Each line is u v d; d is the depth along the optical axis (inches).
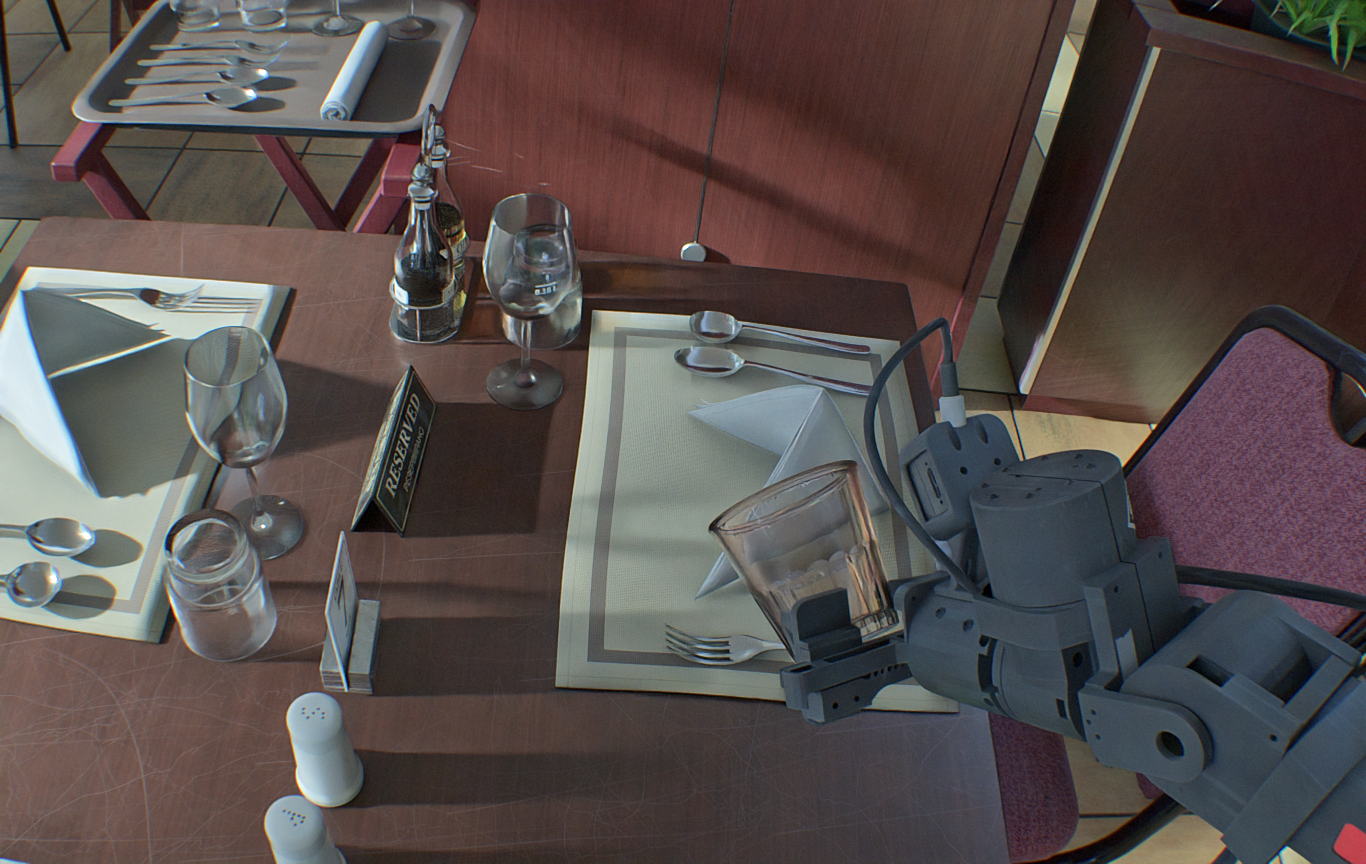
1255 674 14.90
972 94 68.87
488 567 35.80
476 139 71.47
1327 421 38.10
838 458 36.69
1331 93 66.48
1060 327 81.27
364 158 66.93
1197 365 83.60
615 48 67.07
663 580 36.12
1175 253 76.31
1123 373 84.30
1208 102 67.74
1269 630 15.46
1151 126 69.28
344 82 50.19
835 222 75.93
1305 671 15.29
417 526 36.55
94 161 48.30
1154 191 72.78
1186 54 65.44
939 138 71.20
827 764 32.35
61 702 30.14
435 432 39.46
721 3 64.96
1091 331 81.48
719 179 73.67
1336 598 17.20
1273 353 40.96
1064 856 45.29
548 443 39.74
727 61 67.68
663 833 30.29
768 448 40.34
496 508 37.48
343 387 40.41
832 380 43.11
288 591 34.14
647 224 76.17
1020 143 70.88
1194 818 64.80
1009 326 89.53
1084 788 65.83
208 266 44.20
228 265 44.37
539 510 37.64
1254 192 72.39
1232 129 69.03
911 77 68.18
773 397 37.49
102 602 32.61
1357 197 72.09
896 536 38.46
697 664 34.08
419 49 55.50
